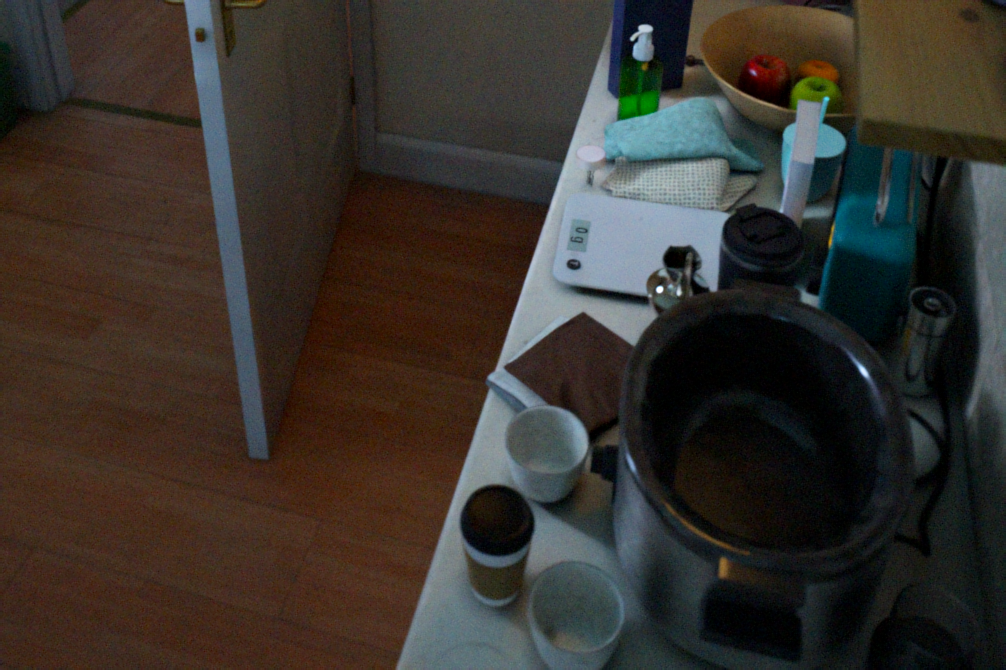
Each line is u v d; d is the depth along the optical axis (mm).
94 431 2293
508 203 2899
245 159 1938
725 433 1130
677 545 925
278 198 2203
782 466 1097
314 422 2309
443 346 2484
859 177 1320
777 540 1029
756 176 1563
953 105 664
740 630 895
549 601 1000
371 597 1985
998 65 701
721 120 1568
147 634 1930
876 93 675
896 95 674
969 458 1145
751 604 911
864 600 944
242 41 1883
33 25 3121
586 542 1085
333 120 2709
